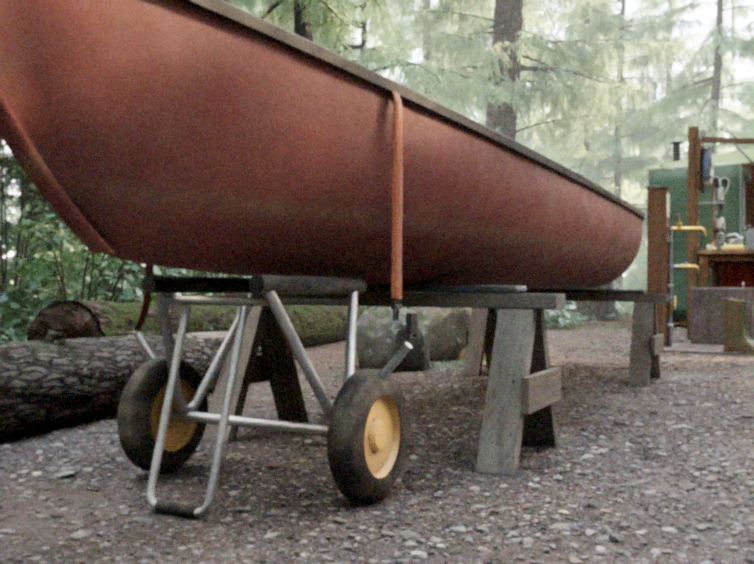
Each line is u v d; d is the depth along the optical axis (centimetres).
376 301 216.0
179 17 124.9
